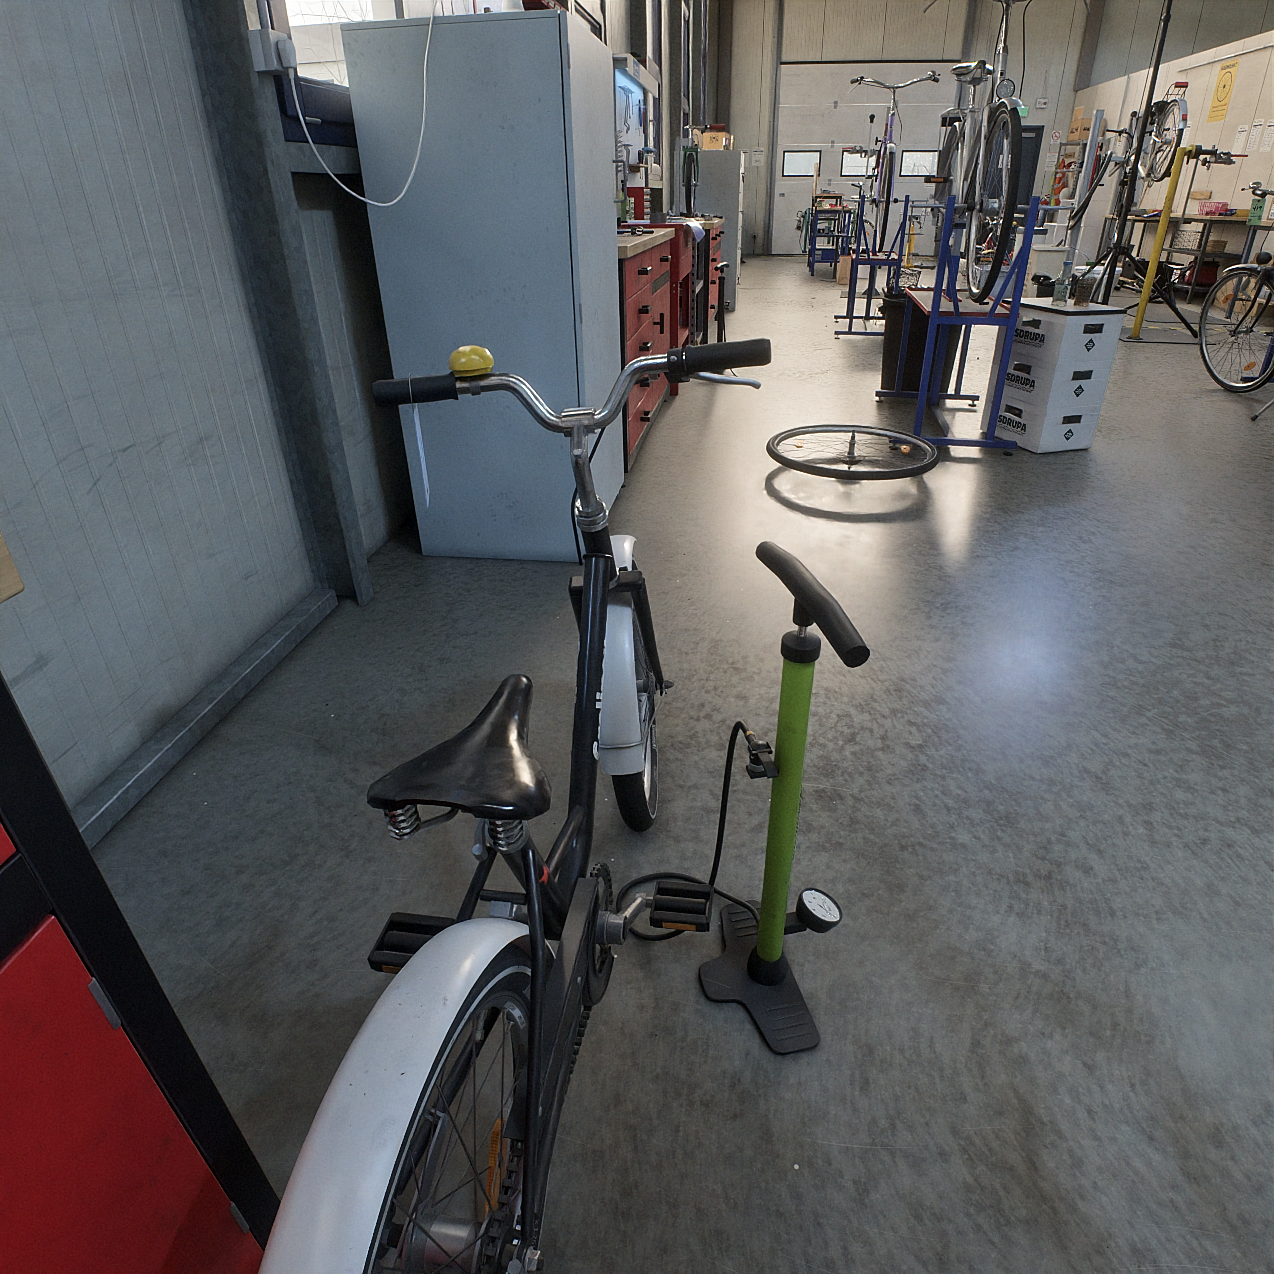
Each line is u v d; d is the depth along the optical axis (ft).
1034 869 4.280
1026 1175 2.915
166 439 5.161
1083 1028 3.443
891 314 13.649
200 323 5.402
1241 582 7.371
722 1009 3.576
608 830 4.605
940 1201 2.847
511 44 5.789
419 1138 2.292
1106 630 6.591
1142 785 4.864
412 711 5.686
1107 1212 2.788
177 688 5.410
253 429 6.091
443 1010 1.786
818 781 4.961
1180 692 5.760
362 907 4.115
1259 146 24.971
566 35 5.721
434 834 4.589
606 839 4.541
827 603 2.517
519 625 6.795
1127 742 5.249
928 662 6.183
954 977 3.696
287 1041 3.444
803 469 9.621
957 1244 2.720
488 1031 2.662
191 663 5.540
